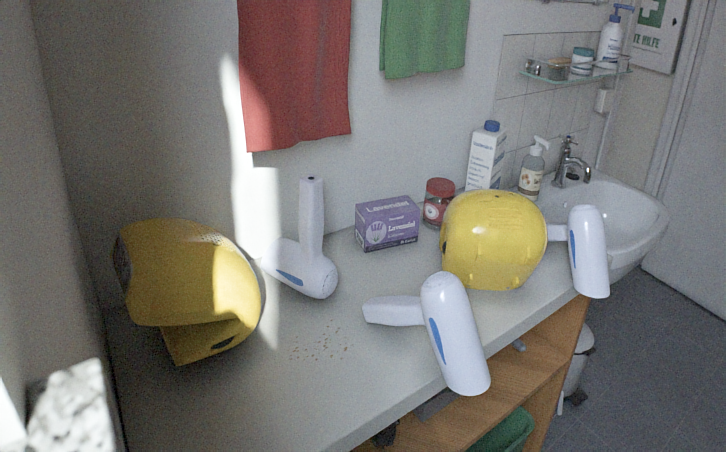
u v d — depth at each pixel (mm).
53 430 161
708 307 2234
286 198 886
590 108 1489
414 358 689
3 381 149
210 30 687
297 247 795
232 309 619
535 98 1268
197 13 665
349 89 884
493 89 1153
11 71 309
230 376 640
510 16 1093
